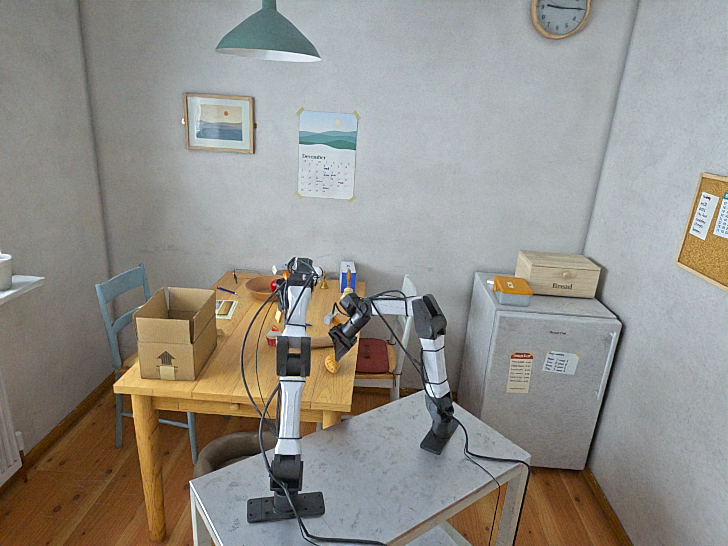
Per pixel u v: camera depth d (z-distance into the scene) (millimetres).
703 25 1742
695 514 1596
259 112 2457
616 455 2116
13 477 2116
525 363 2182
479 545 1958
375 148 2487
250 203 2613
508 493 1562
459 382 2872
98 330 2713
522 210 2555
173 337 1586
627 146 2221
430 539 1674
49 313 2289
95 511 1998
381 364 2346
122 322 2276
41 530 1896
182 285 2790
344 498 1295
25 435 2188
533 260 2345
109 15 2343
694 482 1612
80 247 2491
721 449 1502
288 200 2598
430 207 2573
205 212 2642
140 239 2711
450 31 2294
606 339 2125
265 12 1656
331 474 1377
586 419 2262
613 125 2373
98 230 2640
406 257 2670
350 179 2542
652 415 1874
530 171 2488
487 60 2328
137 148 2546
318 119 2451
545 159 2465
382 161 2507
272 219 2636
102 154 2565
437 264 2675
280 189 2580
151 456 1734
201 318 1659
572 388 2212
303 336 1268
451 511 1317
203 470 2052
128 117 2496
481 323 2417
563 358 2164
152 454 1731
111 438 2427
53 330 2327
